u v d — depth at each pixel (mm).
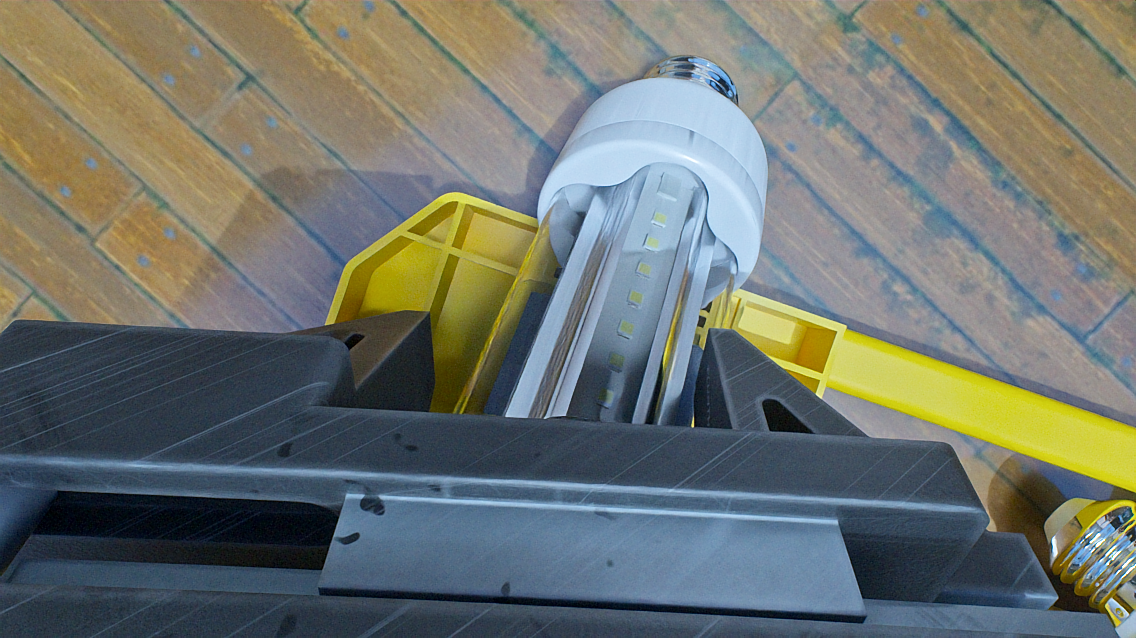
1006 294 201
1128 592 167
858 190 199
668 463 59
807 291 200
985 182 200
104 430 59
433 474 57
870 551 62
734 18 197
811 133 198
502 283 196
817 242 199
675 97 146
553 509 58
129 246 195
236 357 66
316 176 195
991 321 201
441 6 195
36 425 59
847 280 200
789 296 199
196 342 67
